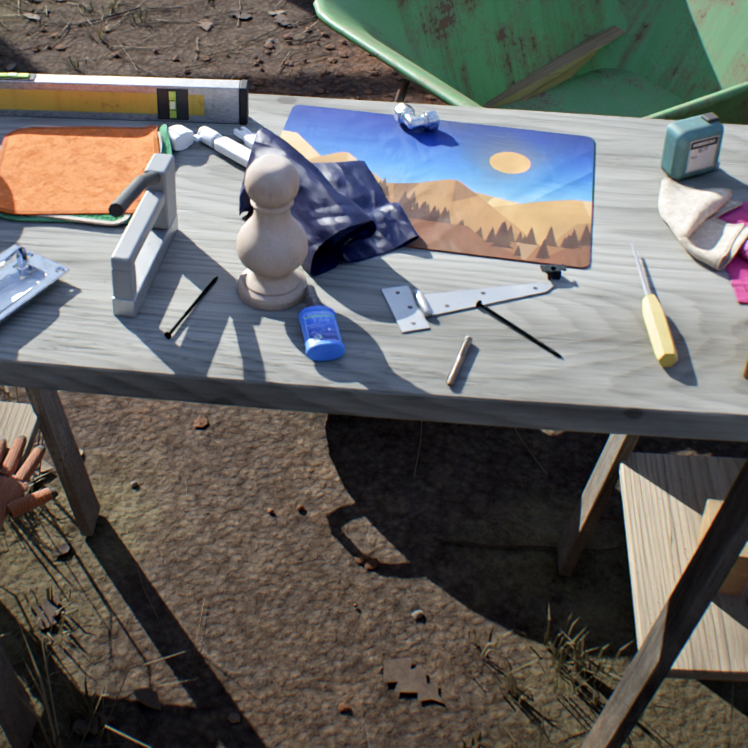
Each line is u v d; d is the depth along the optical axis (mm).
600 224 1571
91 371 1354
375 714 1887
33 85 1746
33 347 1378
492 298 1449
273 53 3606
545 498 2251
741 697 1900
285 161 1378
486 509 2230
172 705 1897
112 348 1378
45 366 1357
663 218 1570
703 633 1683
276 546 2161
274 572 2114
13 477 1903
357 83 3466
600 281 1478
